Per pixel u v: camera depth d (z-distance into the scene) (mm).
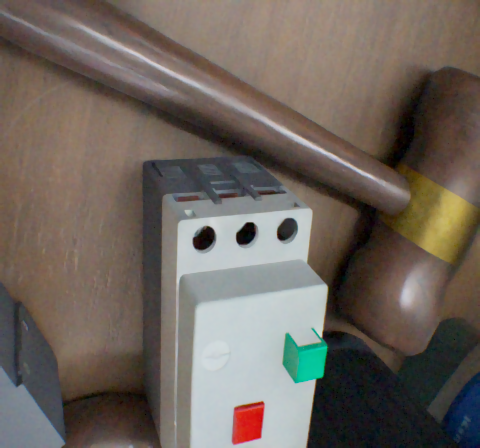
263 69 203
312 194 230
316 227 236
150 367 210
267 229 166
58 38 151
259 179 189
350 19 209
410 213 211
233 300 150
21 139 179
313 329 164
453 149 204
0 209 183
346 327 263
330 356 237
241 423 164
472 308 295
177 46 168
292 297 157
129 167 196
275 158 191
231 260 165
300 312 161
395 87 227
